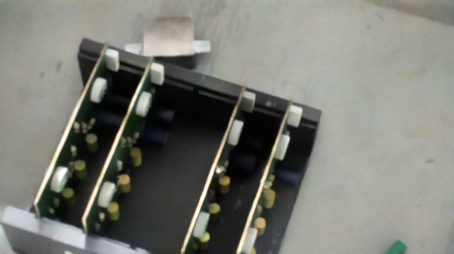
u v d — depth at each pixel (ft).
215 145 3.341
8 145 3.354
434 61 3.516
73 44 3.513
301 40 3.539
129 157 3.231
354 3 3.605
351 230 3.259
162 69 3.114
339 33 3.554
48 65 3.478
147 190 3.271
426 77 3.490
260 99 3.166
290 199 3.269
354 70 3.495
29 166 3.325
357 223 3.269
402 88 3.471
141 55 3.222
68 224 3.219
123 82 3.292
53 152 3.347
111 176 3.053
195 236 2.968
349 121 3.416
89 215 2.925
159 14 3.570
